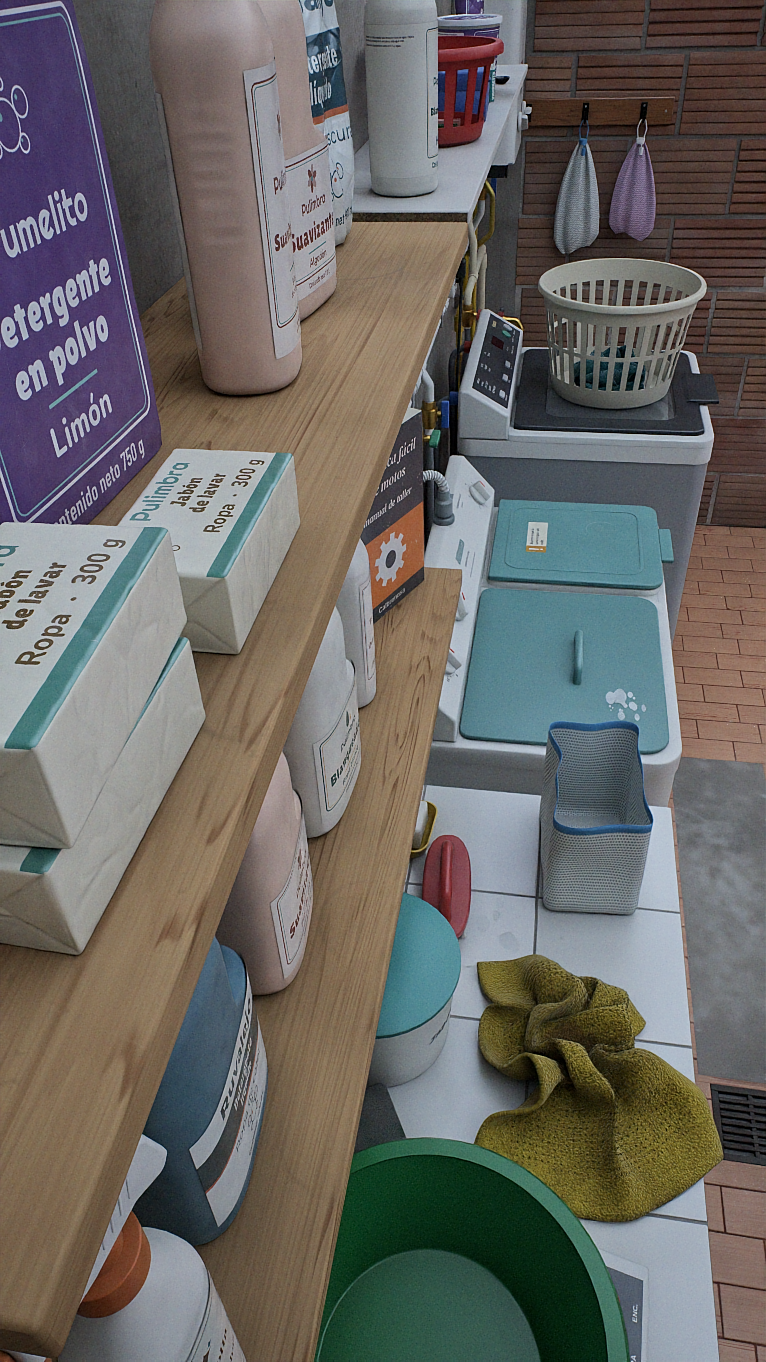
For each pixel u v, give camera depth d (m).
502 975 1.115
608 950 1.144
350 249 0.818
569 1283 0.751
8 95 0.361
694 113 2.729
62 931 0.258
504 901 1.206
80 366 0.432
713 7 2.568
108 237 0.441
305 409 0.555
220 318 0.540
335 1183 0.580
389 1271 0.824
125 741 0.275
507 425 2.125
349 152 0.799
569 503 2.031
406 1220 0.826
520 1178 0.787
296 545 0.435
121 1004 0.253
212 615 0.359
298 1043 0.653
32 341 0.395
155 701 0.296
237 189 0.498
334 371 0.599
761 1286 1.596
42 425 0.409
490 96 1.654
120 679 0.268
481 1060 1.041
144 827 0.297
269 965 0.656
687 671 2.877
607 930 1.166
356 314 0.684
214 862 0.290
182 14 0.455
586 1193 0.924
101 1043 0.244
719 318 3.075
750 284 2.992
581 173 2.815
